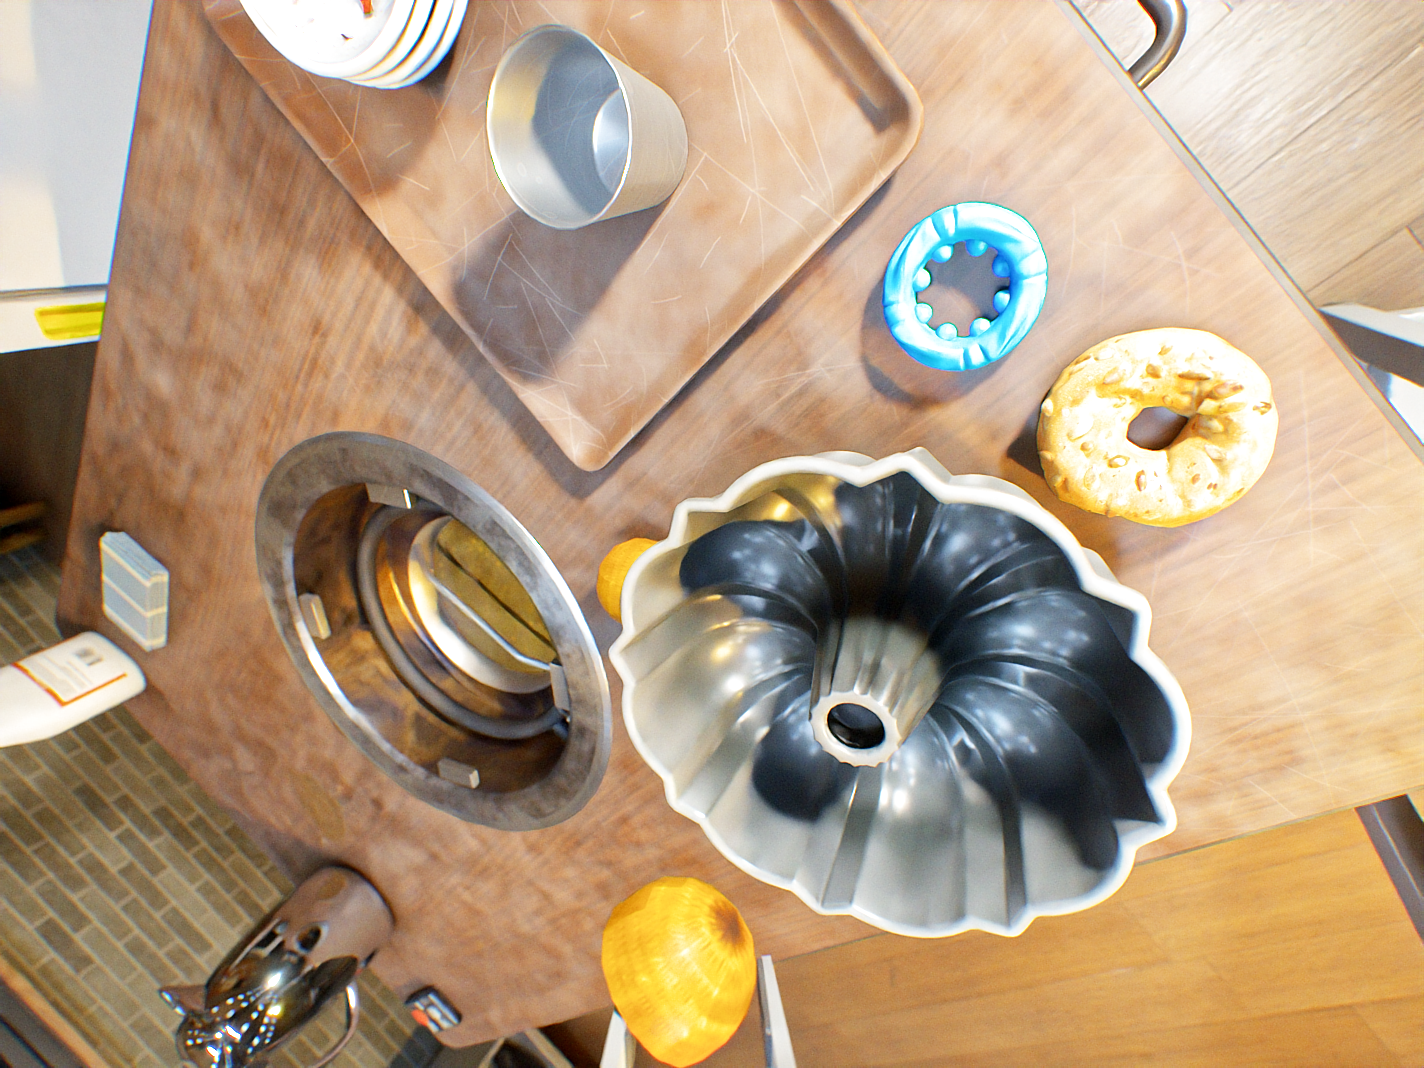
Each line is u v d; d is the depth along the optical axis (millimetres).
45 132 633
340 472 544
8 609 2384
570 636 514
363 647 725
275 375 533
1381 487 282
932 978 1539
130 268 552
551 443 449
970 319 319
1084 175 280
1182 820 377
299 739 767
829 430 369
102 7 658
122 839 2261
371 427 513
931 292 321
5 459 2358
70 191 655
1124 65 791
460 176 393
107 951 2106
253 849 2472
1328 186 763
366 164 413
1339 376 273
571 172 338
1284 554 306
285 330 508
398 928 867
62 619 902
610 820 592
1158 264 282
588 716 543
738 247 345
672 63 323
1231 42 748
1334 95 733
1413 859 605
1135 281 288
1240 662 332
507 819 654
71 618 889
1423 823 635
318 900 796
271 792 856
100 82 664
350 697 699
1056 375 314
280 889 2462
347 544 688
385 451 514
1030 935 1373
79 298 672
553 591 502
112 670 840
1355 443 280
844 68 295
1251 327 278
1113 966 1321
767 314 357
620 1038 209
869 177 299
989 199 297
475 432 473
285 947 749
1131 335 283
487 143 378
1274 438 274
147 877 2252
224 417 581
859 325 340
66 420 2086
